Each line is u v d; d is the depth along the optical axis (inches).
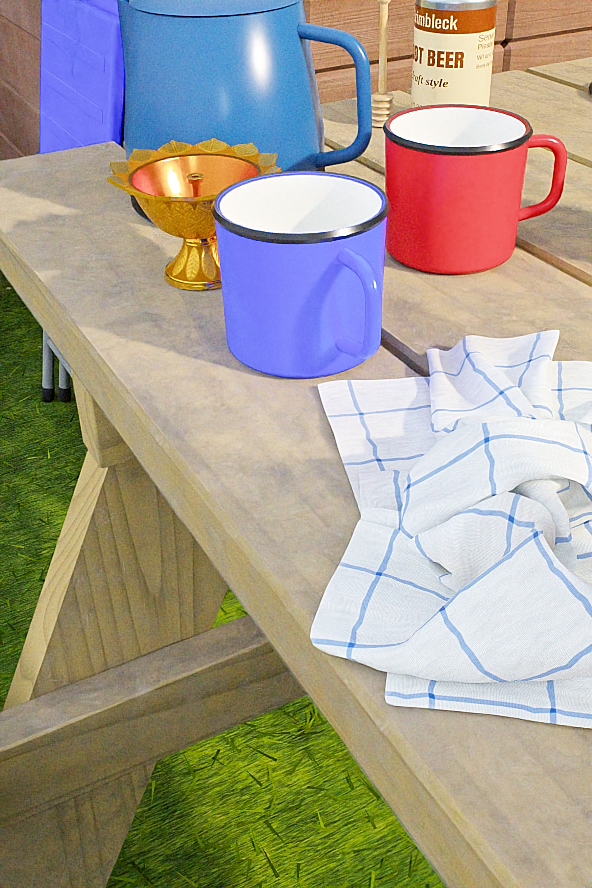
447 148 21.59
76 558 28.88
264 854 43.38
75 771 31.09
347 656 13.22
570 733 12.37
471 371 18.75
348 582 14.32
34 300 24.77
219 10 23.30
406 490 15.38
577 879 10.73
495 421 14.81
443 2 30.19
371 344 18.07
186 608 32.07
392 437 17.78
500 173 22.11
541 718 12.47
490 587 12.52
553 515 14.06
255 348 19.45
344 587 14.23
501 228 23.02
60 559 29.79
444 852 11.98
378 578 14.41
